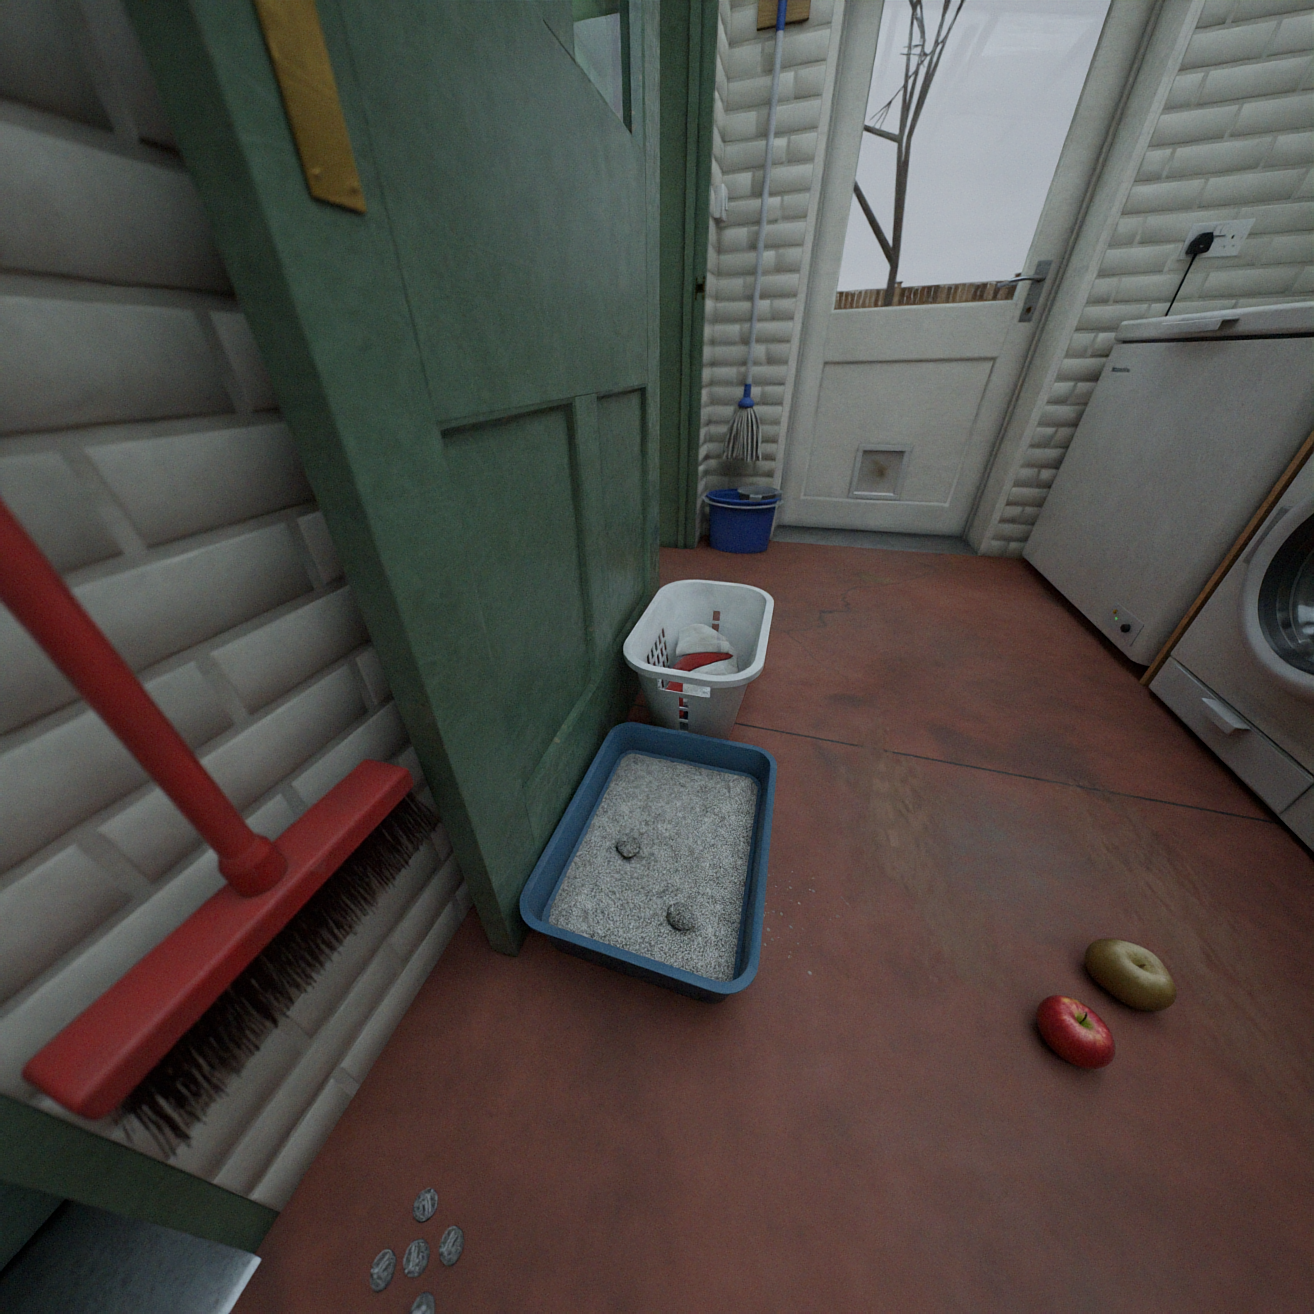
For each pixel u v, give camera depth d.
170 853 0.358
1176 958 0.696
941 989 0.670
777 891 0.799
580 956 0.703
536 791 0.703
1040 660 1.369
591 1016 0.654
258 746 0.410
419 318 0.370
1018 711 1.179
